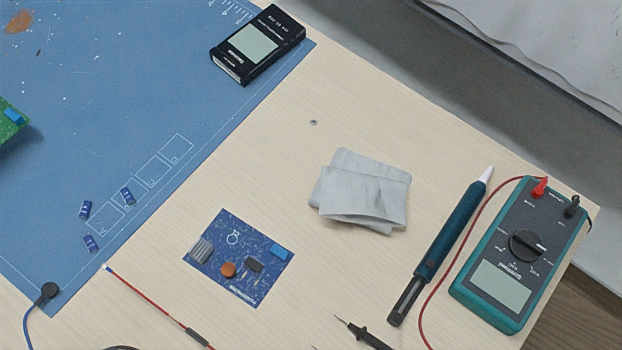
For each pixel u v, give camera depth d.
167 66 0.737
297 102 0.725
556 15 0.724
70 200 0.651
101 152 0.680
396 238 0.651
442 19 0.887
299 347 0.594
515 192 0.647
